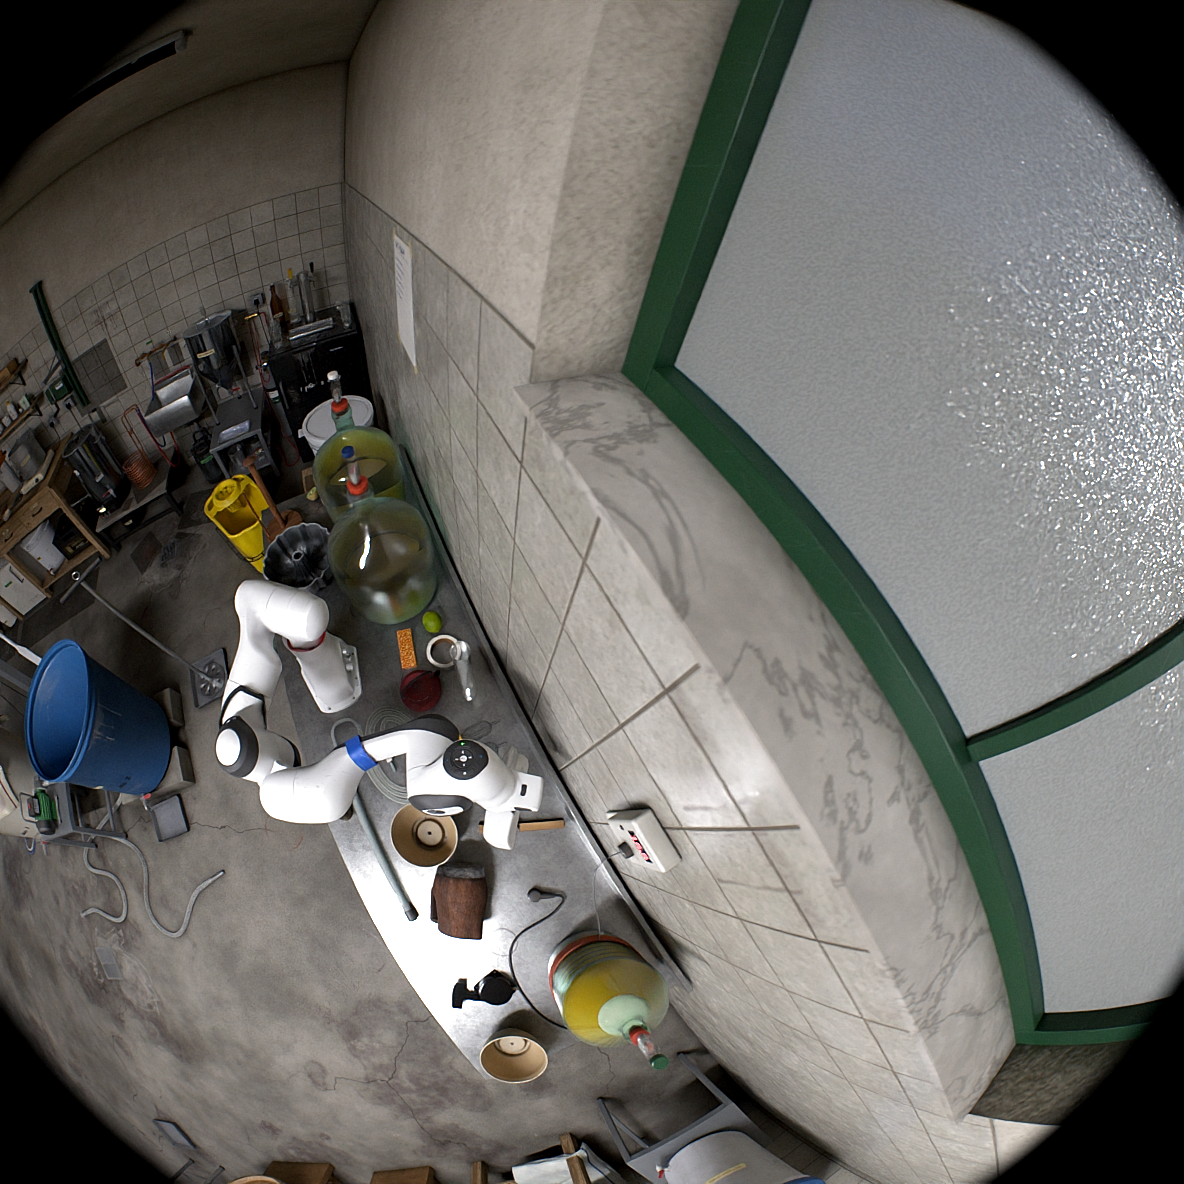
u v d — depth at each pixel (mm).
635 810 537
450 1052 1001
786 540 313
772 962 338
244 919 1083
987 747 196
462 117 251
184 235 968
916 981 144
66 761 715
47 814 521
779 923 303
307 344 1786
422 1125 681
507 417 450
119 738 901
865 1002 196
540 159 209
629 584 349
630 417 368
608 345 373
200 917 986
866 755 238
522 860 898
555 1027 661
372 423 1613
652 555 287
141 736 1055
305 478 1829
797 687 256
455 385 589
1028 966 105
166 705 1371
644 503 312
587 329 343
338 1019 957
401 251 629
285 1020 852
